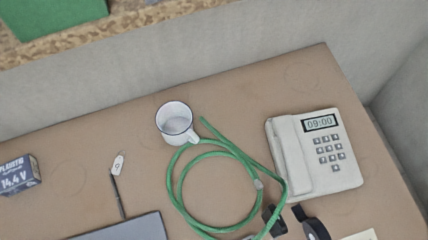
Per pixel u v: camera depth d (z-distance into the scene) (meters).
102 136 0.830
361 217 0.733
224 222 0.737
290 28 0.836
